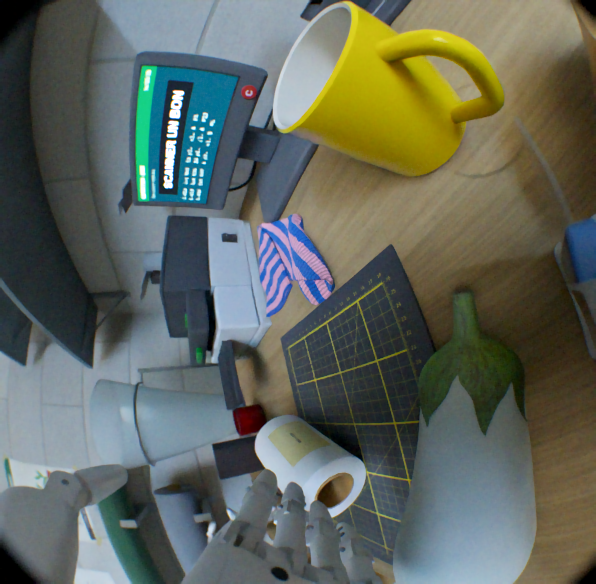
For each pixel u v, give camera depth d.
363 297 0.177
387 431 0.150
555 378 0.061
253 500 0.075
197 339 0.317
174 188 0.282
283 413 0.332
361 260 0.182
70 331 0.438
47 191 0.273
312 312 0.244
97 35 0.099
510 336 0.084
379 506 0.146
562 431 0.050
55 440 0.374
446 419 0.068
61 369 0.520
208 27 0.186
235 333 0.341
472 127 0.089
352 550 0.064
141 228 0.497
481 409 0.059
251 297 0.363
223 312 0.328
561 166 0.052
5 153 0.101
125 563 0.195
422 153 0.098
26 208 0.211
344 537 0.079
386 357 0.156
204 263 0.358
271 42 0.243
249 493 0.081
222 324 0.317
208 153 0.254
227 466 0.275
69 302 0.444
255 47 0.245
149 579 0.194
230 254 0.391
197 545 0.344
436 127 0.083
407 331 0.140
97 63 0.145
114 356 0.669
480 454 0.054
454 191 0.108
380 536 0.136
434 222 0.123
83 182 0.318
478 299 0.101
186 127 0.210
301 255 0.229
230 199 0.531
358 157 0.111
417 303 0.135
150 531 0.377
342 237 0.202
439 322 0.123
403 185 0.140
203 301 0.322
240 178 0.488
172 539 0.333
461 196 0.105
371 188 0.167
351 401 0.188
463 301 0.082
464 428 0.062
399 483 0.132
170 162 0.244
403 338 0.143
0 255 0.151
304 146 0.230
